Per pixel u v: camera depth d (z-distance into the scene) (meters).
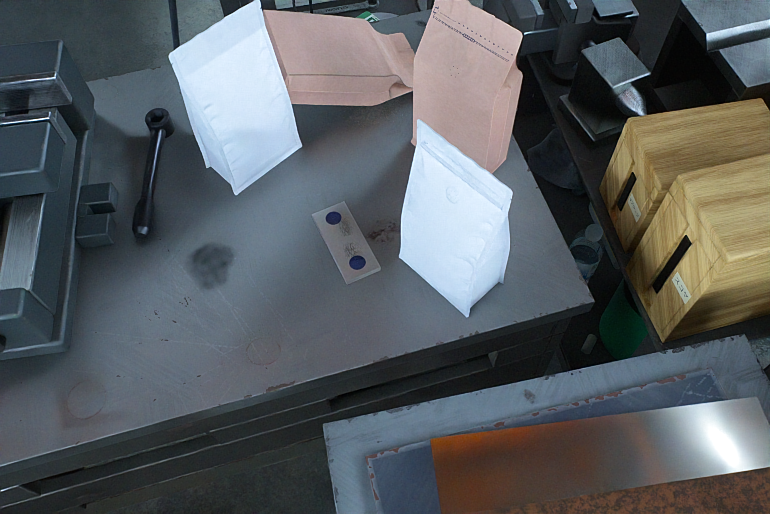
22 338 0.846
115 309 0.927
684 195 0.851
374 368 0.898
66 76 0.977
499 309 0.917
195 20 2.437
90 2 2.497
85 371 0.882
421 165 0.801
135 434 0.858
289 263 0.959
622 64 1.094
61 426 0.846
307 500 1.592
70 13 2.468
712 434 0.749
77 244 0.961
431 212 0.815
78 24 2.438
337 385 0.946
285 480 1.616
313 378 0.872
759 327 1.008
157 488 1.131
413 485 0.733
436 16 0.890
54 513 1.065
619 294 1.401
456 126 0.963
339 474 0.749
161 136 1.052
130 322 0.917
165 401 0.860
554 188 1.754
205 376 0.876
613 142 1.191
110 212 1.006
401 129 1.080
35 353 0.885
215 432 0.966
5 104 0.965
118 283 0.948
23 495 0.961
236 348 0.895
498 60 0.854
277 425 1.014
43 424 0.848
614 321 1.441
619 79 1.077
